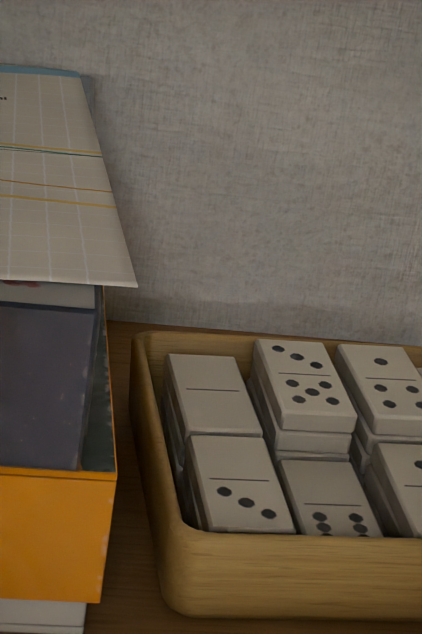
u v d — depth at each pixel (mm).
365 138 489
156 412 390
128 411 446
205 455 378
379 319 525
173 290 510
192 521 370
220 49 469
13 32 459
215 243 503
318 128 486
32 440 305
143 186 489
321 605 353
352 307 521
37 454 307
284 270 511
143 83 472
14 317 290
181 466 397
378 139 490
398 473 384
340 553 344
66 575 326
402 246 511
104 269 311
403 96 483
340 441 401
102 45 464
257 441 389
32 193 348
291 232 504
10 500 314
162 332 437
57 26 459
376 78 479
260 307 517
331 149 490
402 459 392
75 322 292
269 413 408
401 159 494
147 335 434
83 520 319
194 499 371
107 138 480
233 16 464
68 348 295
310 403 399
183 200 494
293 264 510
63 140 391
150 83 472
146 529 386
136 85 472
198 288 511
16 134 390
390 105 484
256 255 507
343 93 481
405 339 530
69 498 316
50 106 419
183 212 496
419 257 514
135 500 399
